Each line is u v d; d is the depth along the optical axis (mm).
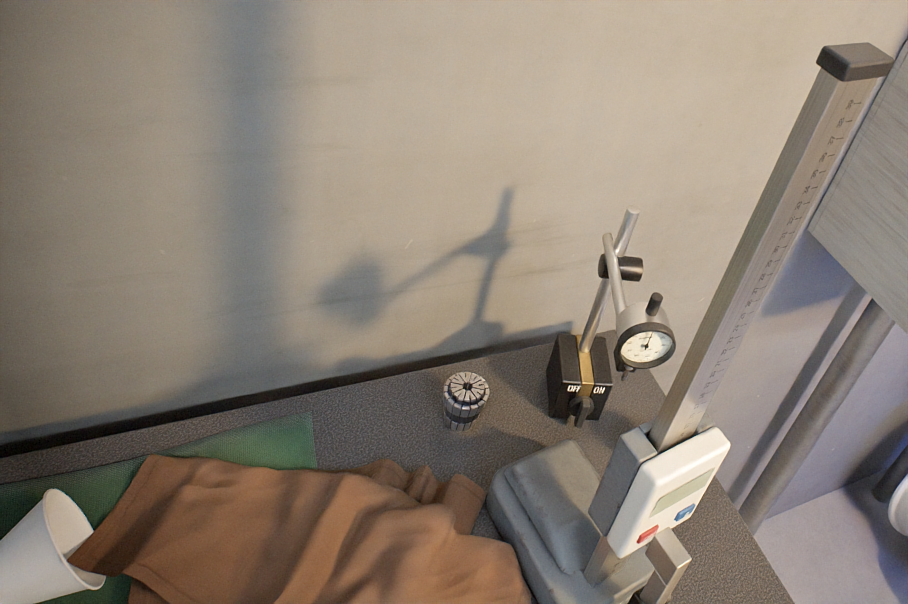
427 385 714
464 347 837
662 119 763
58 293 568
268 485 590
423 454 655
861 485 1911
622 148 761
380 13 553
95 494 554
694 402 463
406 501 585
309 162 601
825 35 802
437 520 564
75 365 614
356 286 706
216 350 674
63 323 586
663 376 1094
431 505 573
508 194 726
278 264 648
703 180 856
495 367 753
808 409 1293
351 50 560
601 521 509
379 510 582
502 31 611
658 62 712
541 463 616
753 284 408
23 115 482
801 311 1175
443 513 569
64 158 510
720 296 411
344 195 637
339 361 757
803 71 821
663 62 715
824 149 362
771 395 1321
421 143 641
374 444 650
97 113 502
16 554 466
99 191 535
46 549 466
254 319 673
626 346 533
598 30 656
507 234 759
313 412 659
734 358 1166
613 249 656
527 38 627
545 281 833
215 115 541
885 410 1670
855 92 346
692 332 1055
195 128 540
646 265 905
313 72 556
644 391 781
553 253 810
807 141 349
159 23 487
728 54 750
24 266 543
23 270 545
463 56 608
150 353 642
